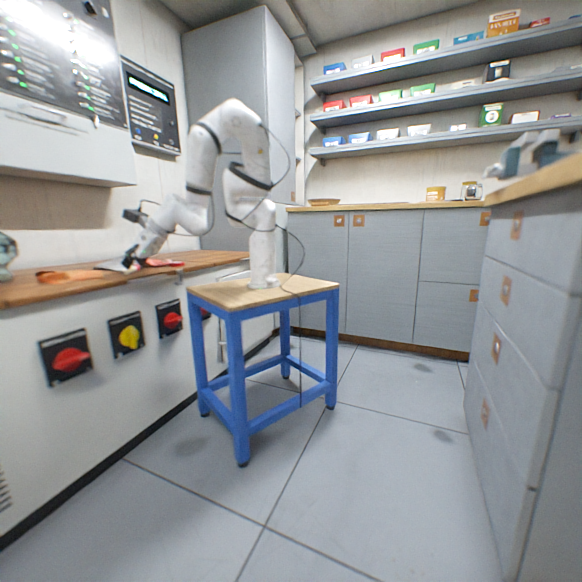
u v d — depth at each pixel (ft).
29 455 2.268
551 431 1.500
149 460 3.062
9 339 2.096
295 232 5.851
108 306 2.758
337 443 3.283
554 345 1.430
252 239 3.186
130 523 2.413
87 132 3.641
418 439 3.337
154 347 3.295
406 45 5.780
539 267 1.685
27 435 2.245
